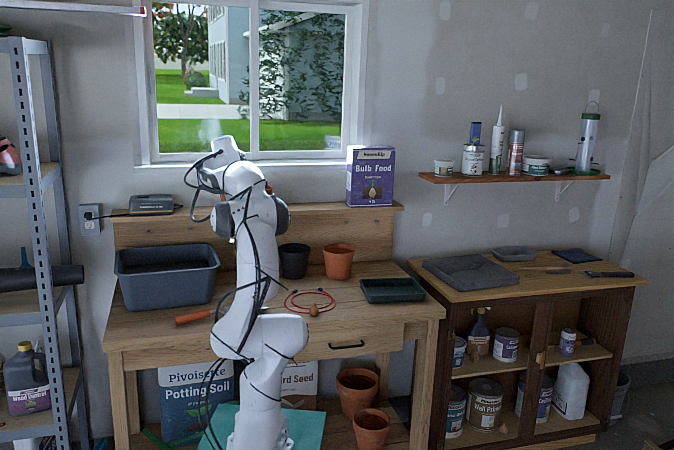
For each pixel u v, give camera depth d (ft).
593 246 9.523
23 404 6.448
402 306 6.807
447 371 7.674
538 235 9.143
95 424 7.909
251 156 7.718
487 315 8.826
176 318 6.089
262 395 4.840
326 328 6.383
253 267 4.718
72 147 6.844
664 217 9.758
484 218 8.767
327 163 7.746
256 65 7.404
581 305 9.262
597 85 8.675
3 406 6.638
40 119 6.665
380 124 7.865
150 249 7.099
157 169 7.084
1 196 5.555
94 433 7.942
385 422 7.622
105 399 7.848
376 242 8.275
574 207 9.189
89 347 7.583
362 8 7.358
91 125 6.837
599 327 8.886
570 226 9.274
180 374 7.248
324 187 7.891
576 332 9.299
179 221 7.383
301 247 7.758
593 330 9.018
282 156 7.930
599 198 9.280
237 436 4.850
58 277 6.200
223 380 7.482
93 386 7.748
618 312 8.486
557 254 8.976
